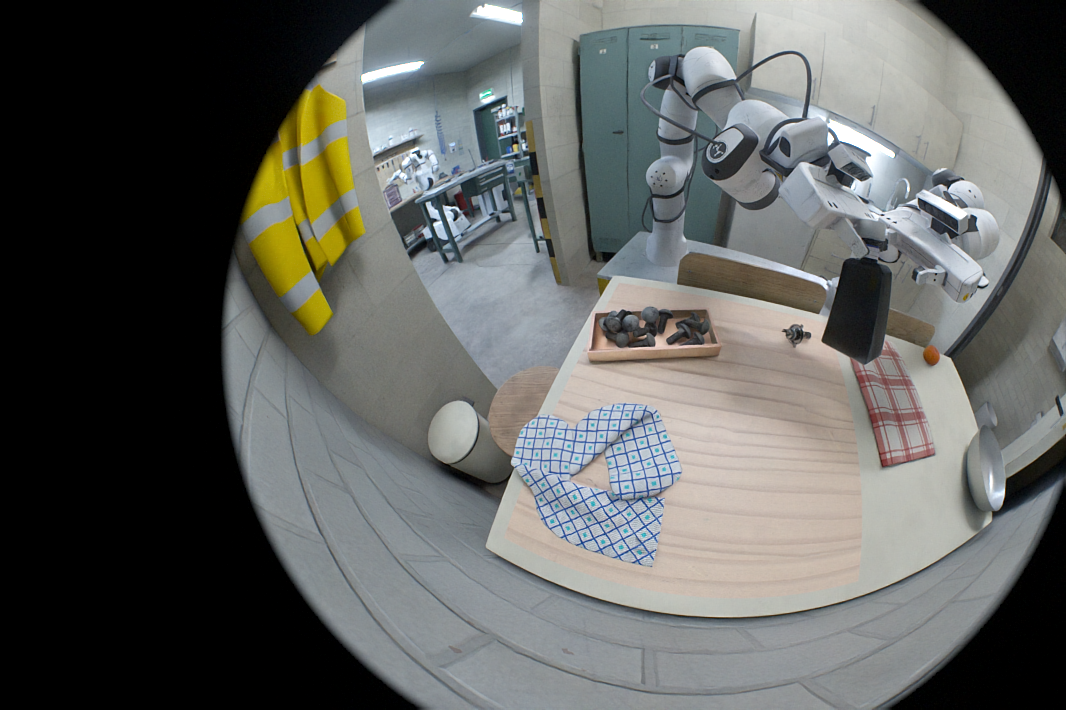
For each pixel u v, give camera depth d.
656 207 0.735
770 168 0.303
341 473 0.093
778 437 0.329
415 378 0.618
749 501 0.270
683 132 0.529
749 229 1.377
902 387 0.372
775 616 0.167
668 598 0.188
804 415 0.352
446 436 0.610
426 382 0.673
